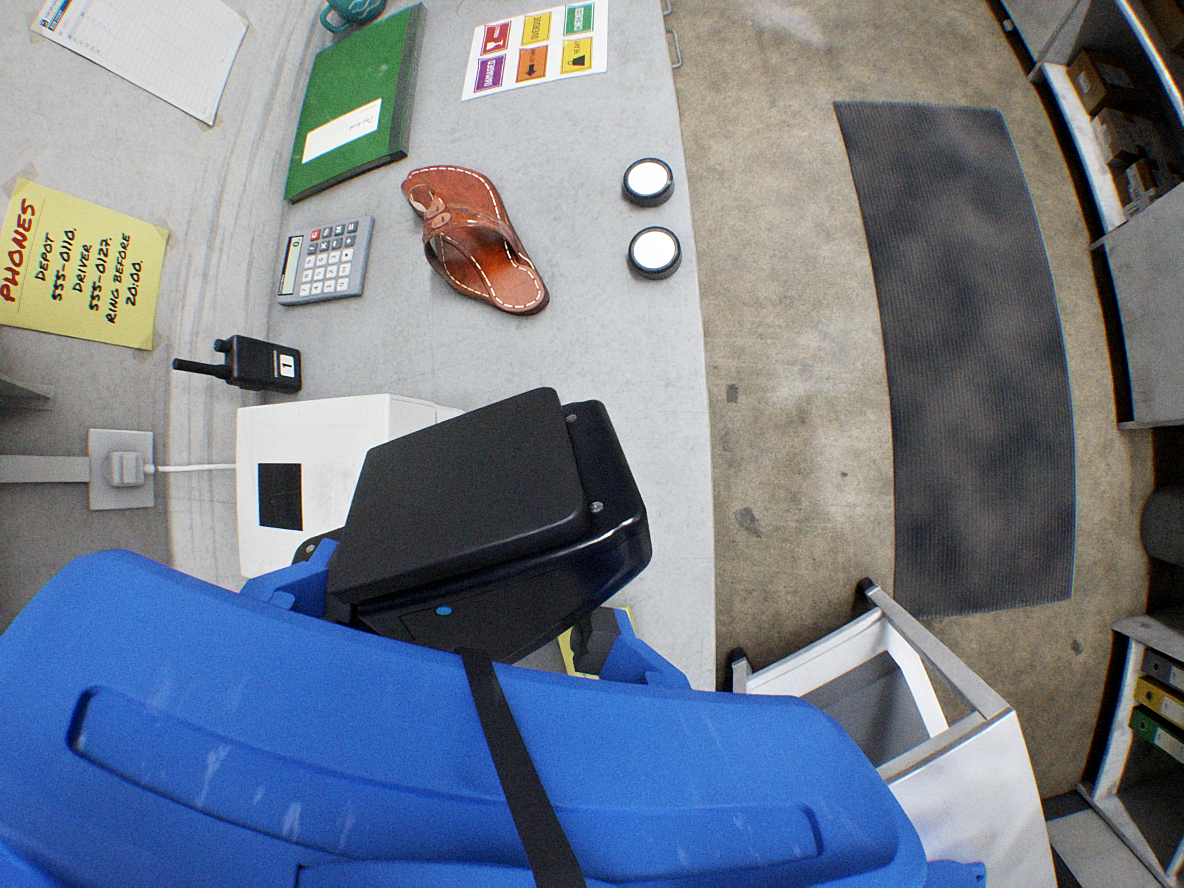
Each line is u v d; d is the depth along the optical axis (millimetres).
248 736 62
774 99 1161
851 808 85
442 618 123
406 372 541
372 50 568
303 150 589
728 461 1182
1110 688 849
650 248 453
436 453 149
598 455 141
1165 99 663
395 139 540
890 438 1080
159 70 363
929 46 1027
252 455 419
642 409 471
